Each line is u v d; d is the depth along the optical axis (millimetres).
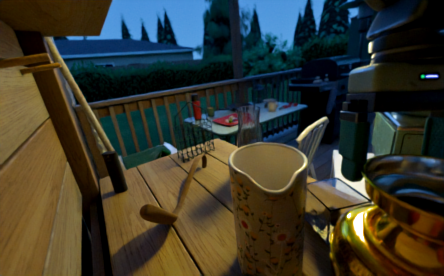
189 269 319
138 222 433
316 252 323
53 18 360
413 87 186
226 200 472
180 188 540
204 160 642
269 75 2671
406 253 181
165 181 583
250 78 2483
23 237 193
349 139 218
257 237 241
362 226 220
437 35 163
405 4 186
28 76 401
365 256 195
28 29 411
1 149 205
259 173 315
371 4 222
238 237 276
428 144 226
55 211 303
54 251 253
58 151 446
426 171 218
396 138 504
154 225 419
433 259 170
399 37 183
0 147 205
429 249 172
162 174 625
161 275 314
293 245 244
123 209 481
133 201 507
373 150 726
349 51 3925
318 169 2123
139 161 1426
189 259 336
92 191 565
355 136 208
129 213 465
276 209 220
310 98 2686
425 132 227
